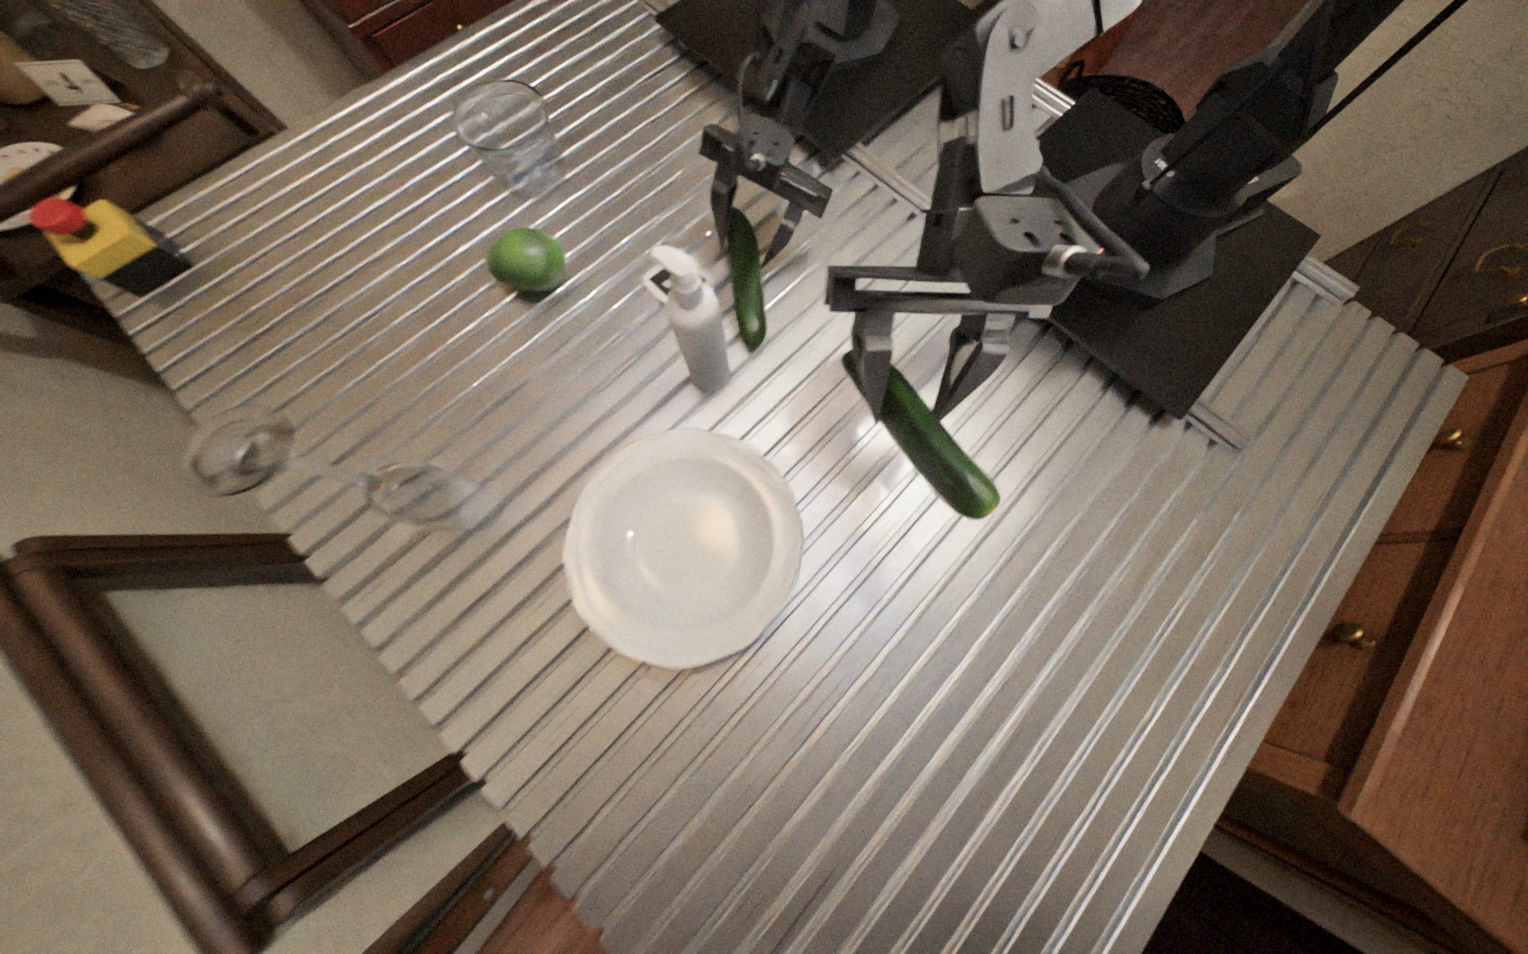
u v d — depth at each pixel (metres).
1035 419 0.502
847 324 0.525
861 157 0.568
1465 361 0.706
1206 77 1.762
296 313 0.512
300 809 0.458
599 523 0.414
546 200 0.558
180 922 0.335
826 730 0.412
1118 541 0.467
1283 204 1.287
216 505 0.691
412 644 0.419
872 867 0.384
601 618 0.388
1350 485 0.493
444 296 0.517
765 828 0.389
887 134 0.606
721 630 0.392
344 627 0.688
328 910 0.411
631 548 0.435
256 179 0.552
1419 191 1.106
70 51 0.666
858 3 0.565
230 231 0.531
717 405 0.493
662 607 0.417
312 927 0.394
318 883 0.377
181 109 0.547
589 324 0.514
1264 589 0.459
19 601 0.401
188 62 0.668
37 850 0.319
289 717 0.521
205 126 0.638
